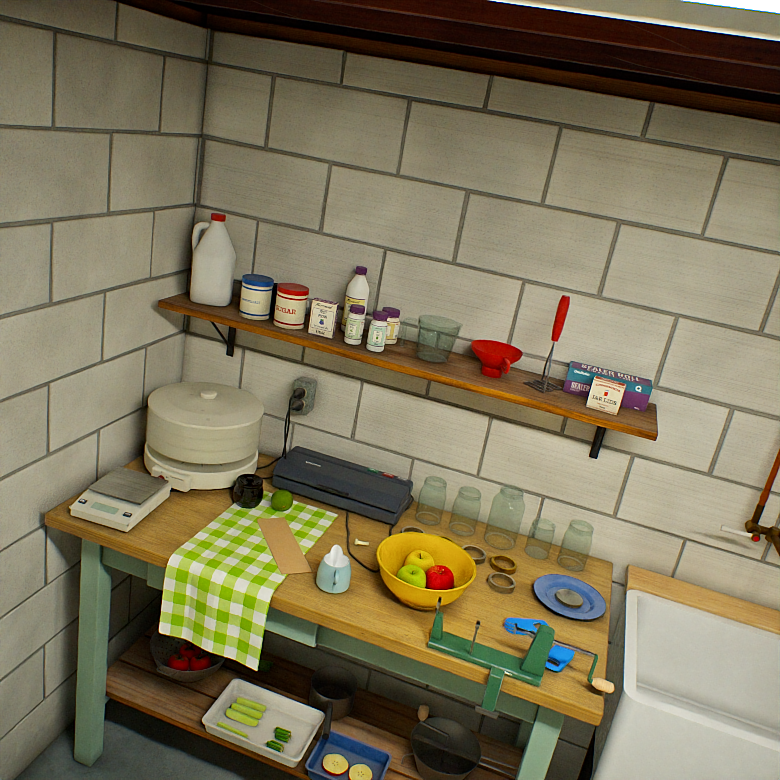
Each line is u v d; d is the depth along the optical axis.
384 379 2.269
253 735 2.191
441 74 1.971
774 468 1.935
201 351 2.443
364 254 2.178
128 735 2.411
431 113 2.008
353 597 1.834
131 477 2.073
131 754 2.347
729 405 1.986
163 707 2.235
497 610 1.885
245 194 2.240
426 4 1.328
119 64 1.819
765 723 2.047
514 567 2.055
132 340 2.174
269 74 2.119
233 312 2.163
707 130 1.818
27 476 1.896
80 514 1.936
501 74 1.953
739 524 2.060
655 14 0.646
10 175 1.592
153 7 1.925
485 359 1.968
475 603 1.897
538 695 1.640
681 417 2.028
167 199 2.156
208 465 2.199
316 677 2.374
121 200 1.961
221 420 2.120
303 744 2.192
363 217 2.147
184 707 2.249
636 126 1.864
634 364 2.028
